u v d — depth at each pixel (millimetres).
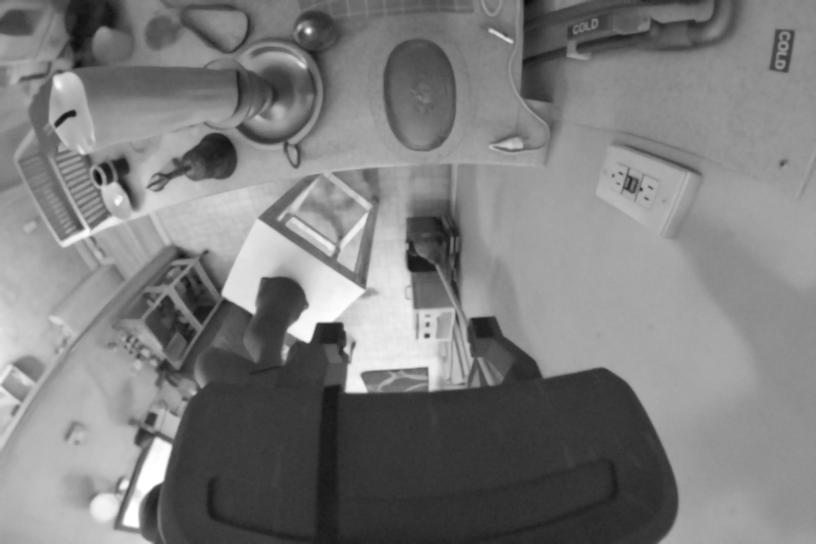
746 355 96
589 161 296
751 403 82
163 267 1362
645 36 108
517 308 624
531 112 350
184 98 129
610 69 189
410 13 254
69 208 352
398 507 57
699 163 130
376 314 1994
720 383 117
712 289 135
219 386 85
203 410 75
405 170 1274
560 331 422
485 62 304
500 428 74
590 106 247
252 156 388
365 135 384
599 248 305
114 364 888
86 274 1344
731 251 113
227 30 234
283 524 50
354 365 2497
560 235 406
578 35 154
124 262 1520
